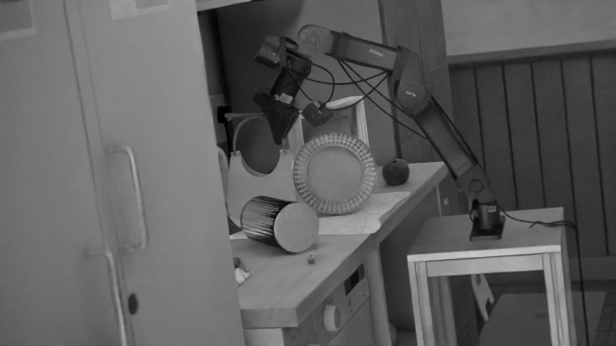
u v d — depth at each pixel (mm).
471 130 5222
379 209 2794
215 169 2023
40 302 1497
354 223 2684
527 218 2927
